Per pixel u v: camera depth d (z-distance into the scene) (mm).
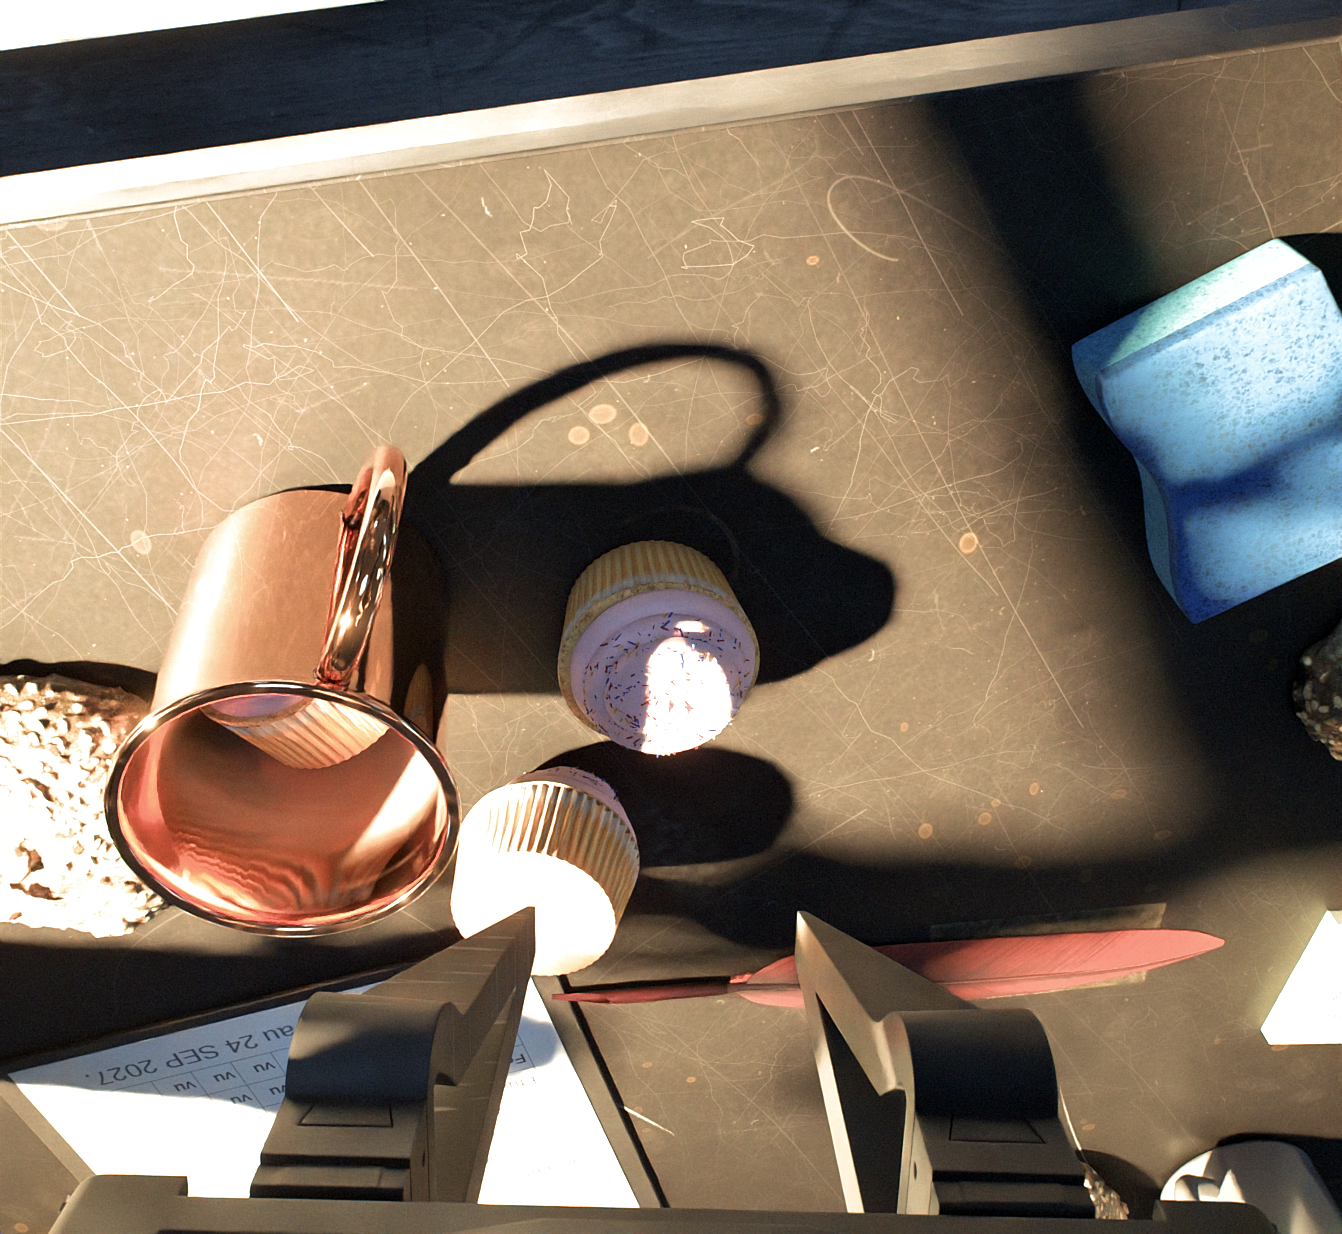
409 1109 180
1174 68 354
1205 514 405
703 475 412
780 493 419
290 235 358
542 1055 561
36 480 393
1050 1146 175
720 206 365
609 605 398
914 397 403
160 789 367
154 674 436
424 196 356
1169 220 379
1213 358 374
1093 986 574
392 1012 187
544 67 1043
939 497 425
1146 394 379
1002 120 358
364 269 366
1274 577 421
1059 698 478
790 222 369
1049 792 505
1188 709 487
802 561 434
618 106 385
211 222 355
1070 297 389
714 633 393
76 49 1005
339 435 393
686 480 413
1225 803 517
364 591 310
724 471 412
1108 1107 627
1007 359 399
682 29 1036
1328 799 521
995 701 476
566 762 474
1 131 1034
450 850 354
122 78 1020
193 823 375
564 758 473
